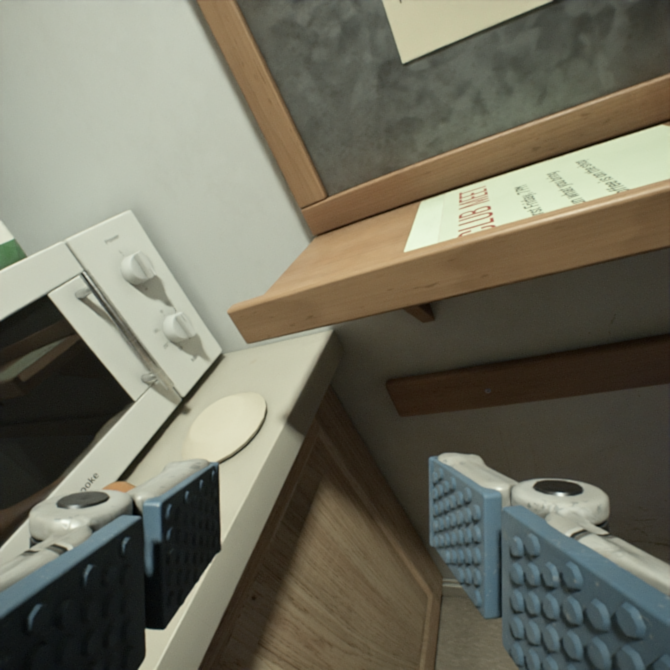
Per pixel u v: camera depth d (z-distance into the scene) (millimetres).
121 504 56
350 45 301
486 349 456
